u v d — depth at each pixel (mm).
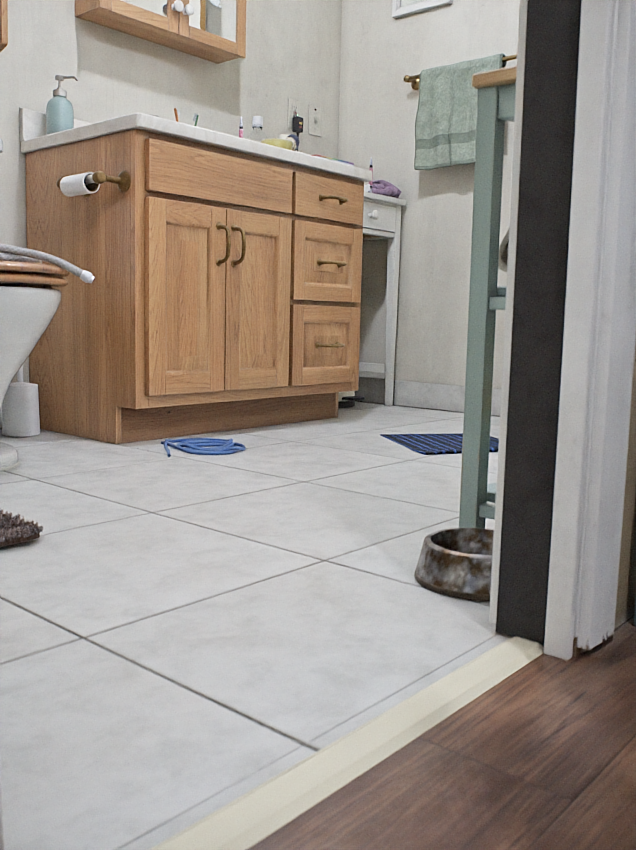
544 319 813
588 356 776
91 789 573
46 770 595
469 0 2890
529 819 550
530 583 846
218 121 2835
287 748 636
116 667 774
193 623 892
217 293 2186
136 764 607
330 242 2526
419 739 654
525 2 804
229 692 729
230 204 2215
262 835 525
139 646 826
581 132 762
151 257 2009
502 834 533
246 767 607
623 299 787
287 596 987
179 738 647
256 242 2284
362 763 611
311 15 3134
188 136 2047
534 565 842
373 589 1020
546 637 827
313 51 3163
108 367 2106
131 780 585
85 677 751
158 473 1733
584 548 809
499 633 875
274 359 2386
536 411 827
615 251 767
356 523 1349
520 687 752
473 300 1150
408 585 1039
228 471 1775
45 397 2319
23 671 759
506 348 849
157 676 758
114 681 745
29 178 2286
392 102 3141
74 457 1901
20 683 734
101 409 2141
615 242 766
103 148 2047
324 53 3212
